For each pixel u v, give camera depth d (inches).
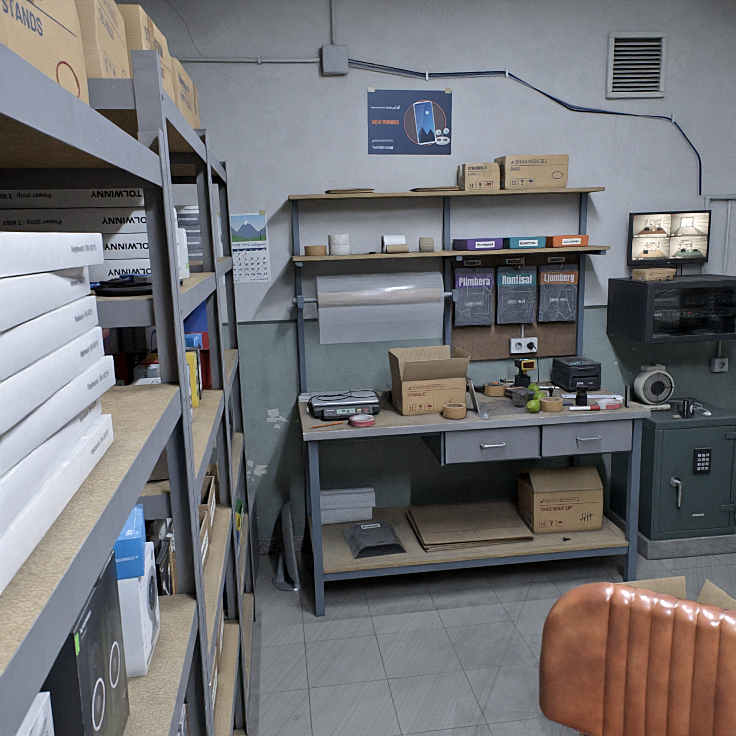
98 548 23.65
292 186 133.93
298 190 134.22
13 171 42.12
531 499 133.14
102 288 48.06
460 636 115.45
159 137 41.72
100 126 27.44
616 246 145.16
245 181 132.57
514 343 143.41
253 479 143.57
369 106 133.14
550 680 47.48
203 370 82.48
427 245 131.87
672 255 143.32
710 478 138.63
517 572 136.15
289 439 143.08
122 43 54.83
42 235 24.08
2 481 19.69
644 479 140.11
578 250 132.74
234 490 89.83
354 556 125.65
